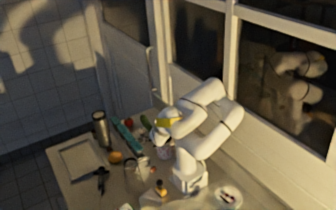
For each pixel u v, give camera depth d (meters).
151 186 1.376
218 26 1.664
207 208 1.110
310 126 1.372
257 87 1.292
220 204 1.253
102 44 2.812
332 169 1.057
